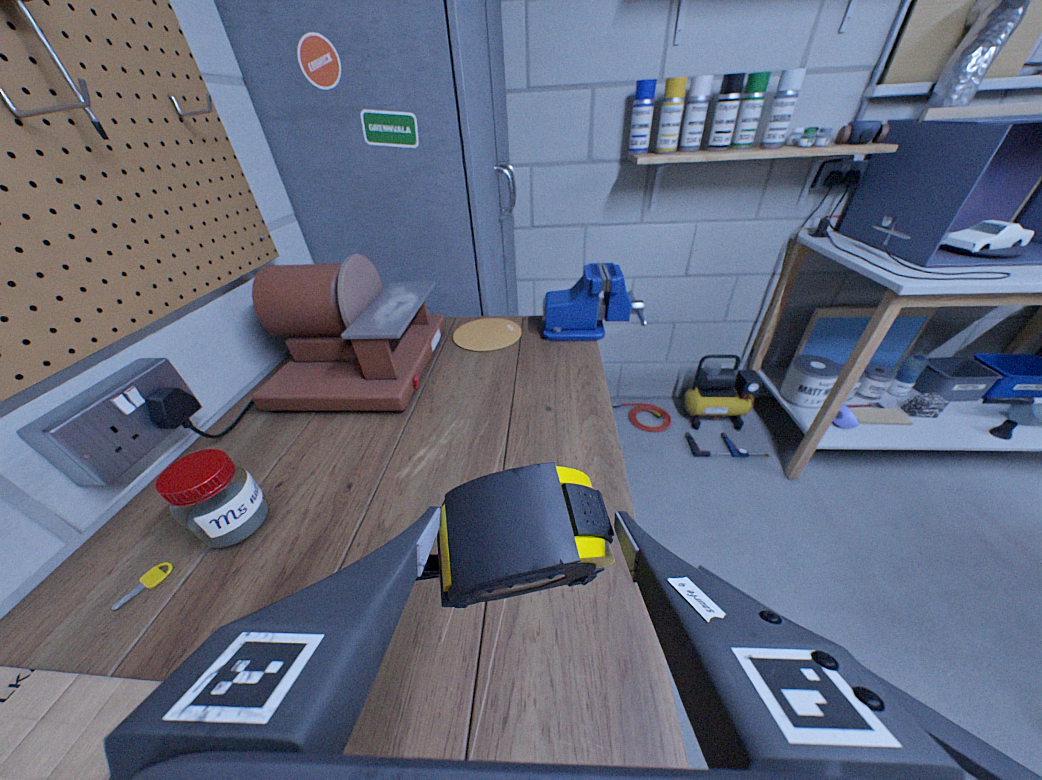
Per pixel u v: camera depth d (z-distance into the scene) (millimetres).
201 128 561
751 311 1714
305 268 602
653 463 1660
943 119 1100
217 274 588
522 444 530
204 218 566
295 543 421
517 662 319
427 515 141
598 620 342
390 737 284
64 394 420
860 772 59
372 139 707
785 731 62
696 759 901
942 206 1064
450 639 335
